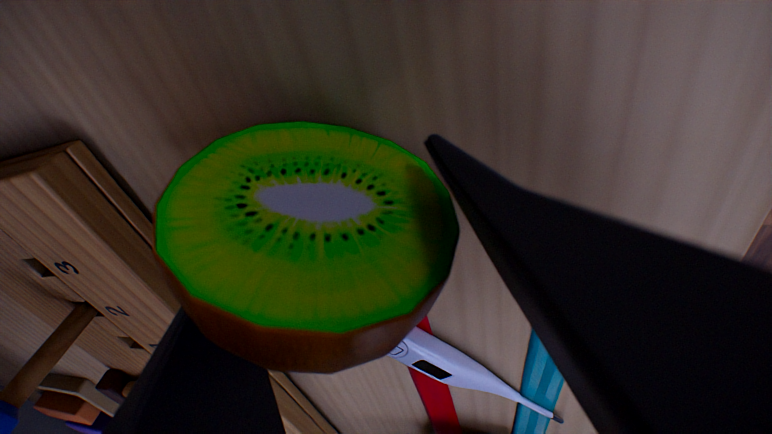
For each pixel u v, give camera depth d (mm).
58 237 109
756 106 68
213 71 85
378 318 51
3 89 101
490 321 129
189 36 80
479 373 143
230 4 74
